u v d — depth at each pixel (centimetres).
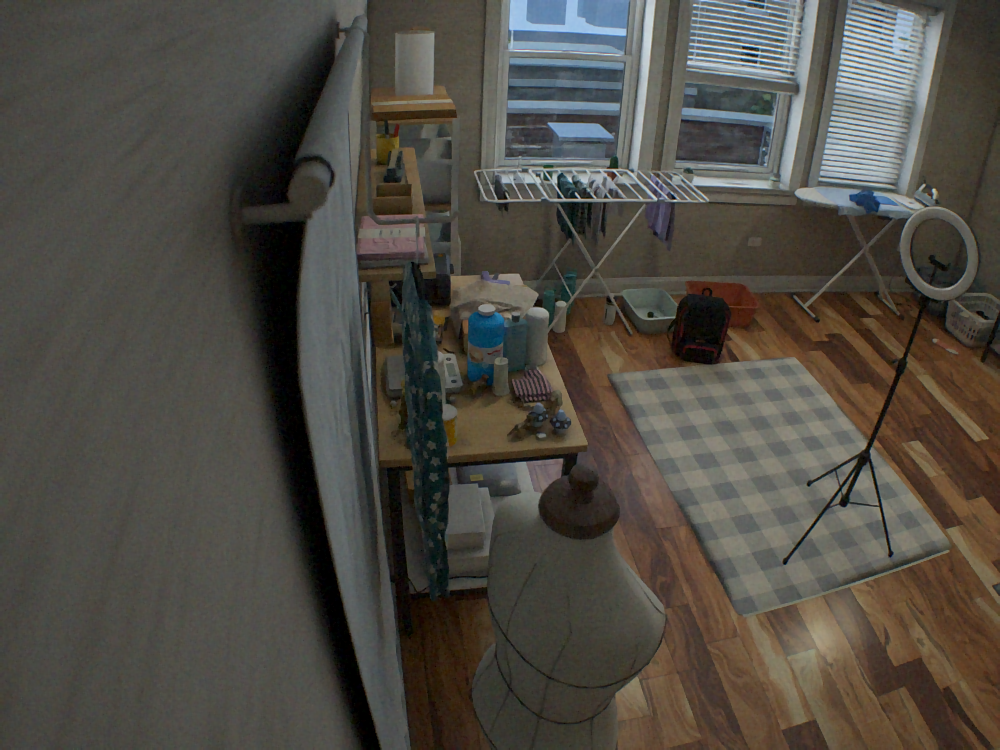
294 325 60.1
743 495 309.9
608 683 95.8
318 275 67.1
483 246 432.8
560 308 414.0
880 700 214.2
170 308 24.6
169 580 21.7
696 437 344.6
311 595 56.5
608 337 422.1
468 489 246.9
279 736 34.7
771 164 449.3
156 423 22.3
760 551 280.8
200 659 23.6
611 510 91.2
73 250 15.7
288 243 57.9
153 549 20.5
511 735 115.2
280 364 51.2
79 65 15.0
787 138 433.5
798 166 432.9
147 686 17.7
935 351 431.9
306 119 71.7
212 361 30.9
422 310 115.0
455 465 197.9
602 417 356.0
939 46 390.7
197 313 28.5
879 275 459.2
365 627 94.1
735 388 382.3
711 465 327.1
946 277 514.0
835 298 487.8
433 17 346.3
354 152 193.0
